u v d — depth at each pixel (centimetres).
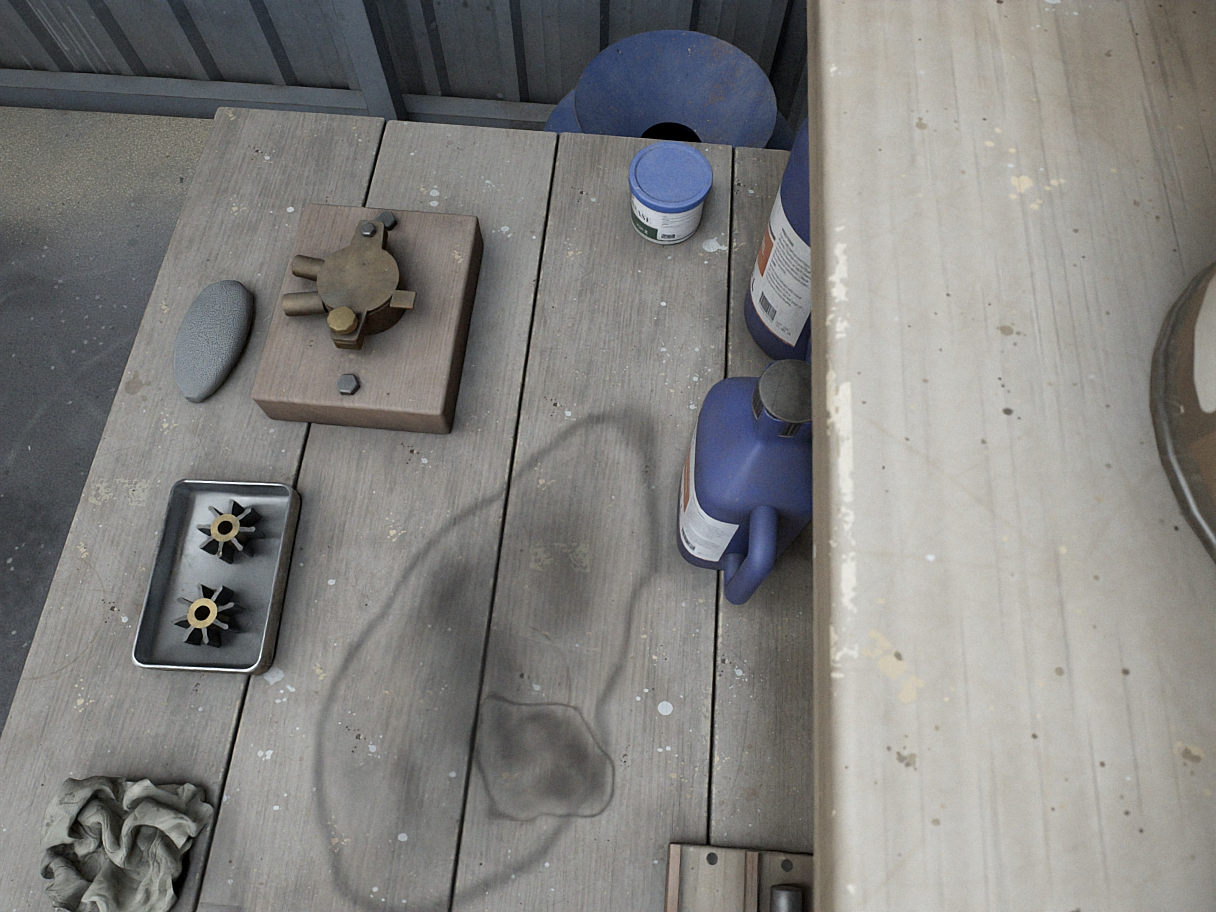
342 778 58.0
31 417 163.7
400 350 65.9
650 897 55.5
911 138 19.0
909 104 19.4
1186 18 20.7
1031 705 14.2
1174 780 13.8
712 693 60.9
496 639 61.7
